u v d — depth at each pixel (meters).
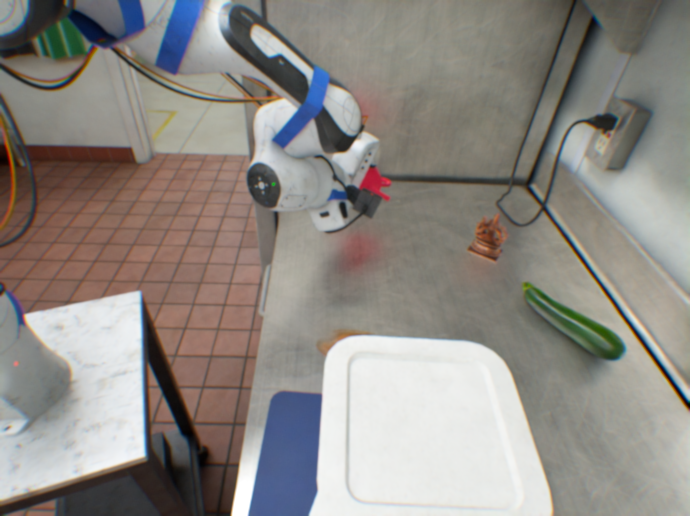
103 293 1.963
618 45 0.767
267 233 1.235
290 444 0.532
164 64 0.469
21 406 0.616
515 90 0.959
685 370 0.628
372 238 0.894
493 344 0.680
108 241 2.277
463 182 1.125
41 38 2.394
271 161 0.594
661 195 0.712
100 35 0.446
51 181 2.751
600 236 0.836
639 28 0.748
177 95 4.163
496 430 0.370
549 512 0.313
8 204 2.517
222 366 1.675
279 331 0.682
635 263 0.738
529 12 0.850
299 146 0.607
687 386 0.622
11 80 2.596
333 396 0.384
